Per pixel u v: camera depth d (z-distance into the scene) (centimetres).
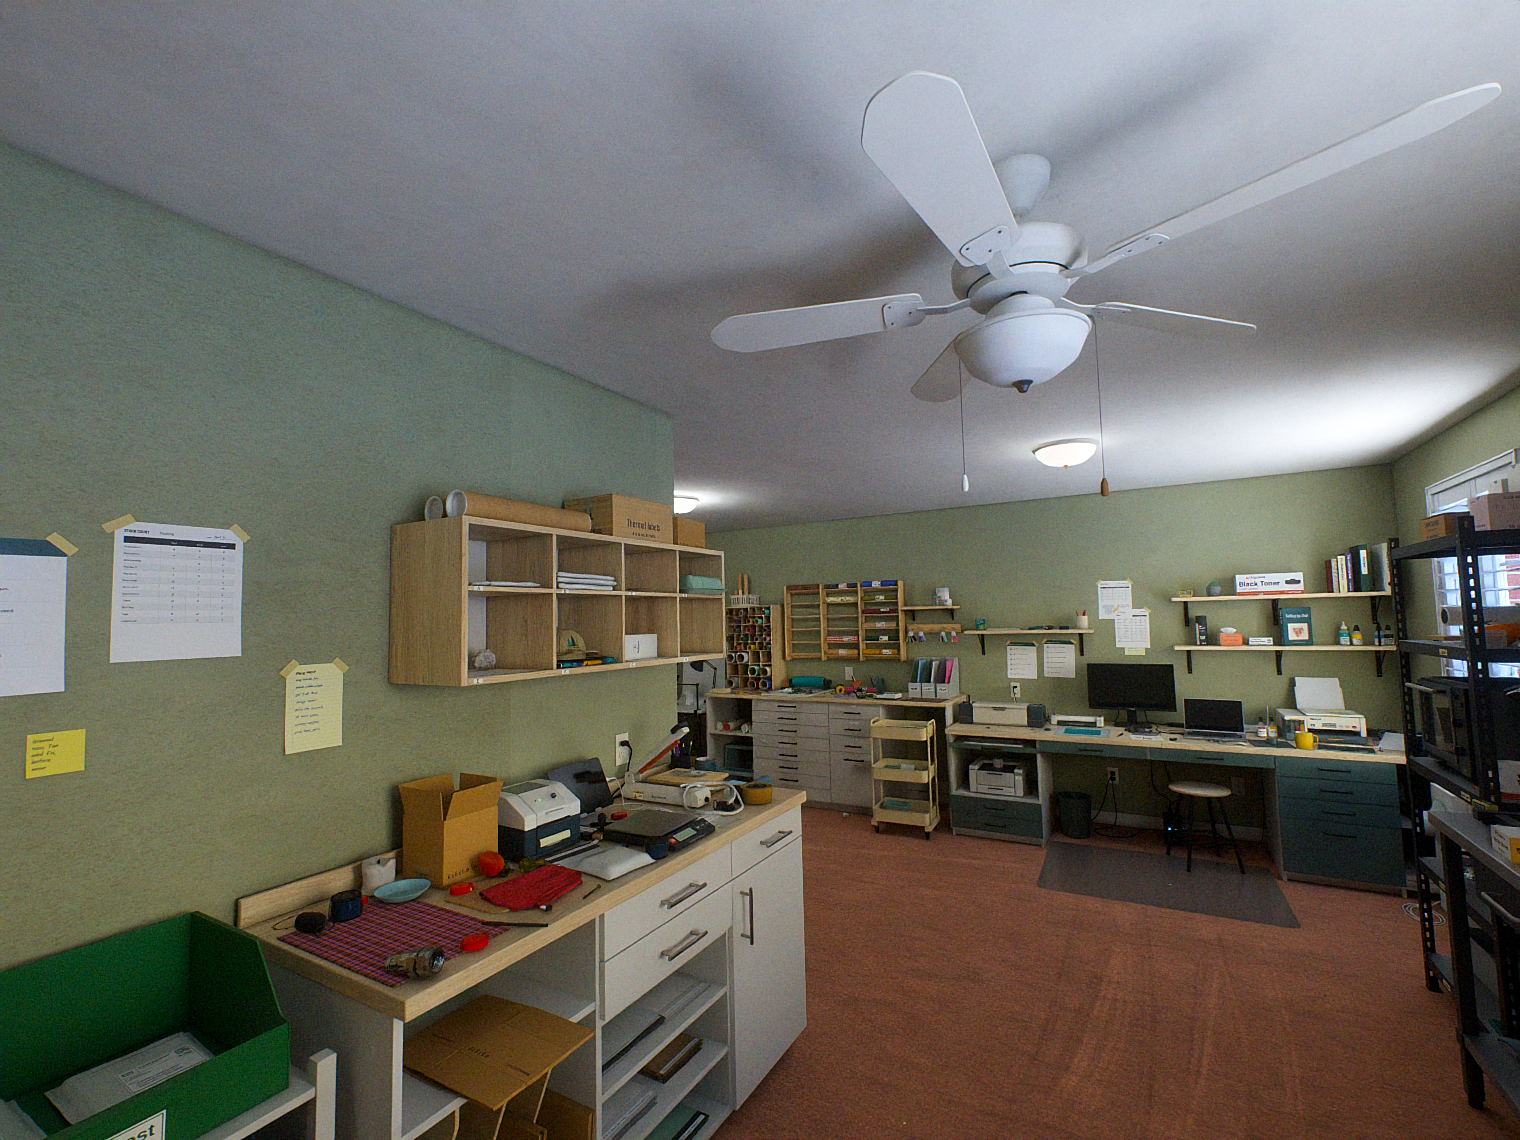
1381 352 238.8
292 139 123.1
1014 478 445.3
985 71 111.2
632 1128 171.3
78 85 110.1
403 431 185.6
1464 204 151.6
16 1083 114.8
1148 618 485.8
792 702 559.1
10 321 121.9
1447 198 149.2
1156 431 336.7
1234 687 458.8
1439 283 188.5
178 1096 101.5
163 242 141.8
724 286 180.5
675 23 101.0
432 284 176.1
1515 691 198.3
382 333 181.9
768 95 115.2
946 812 528.6
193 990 134.3
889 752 533.6
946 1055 237.0
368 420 177.3
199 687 142.9
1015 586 532.4
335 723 166.0
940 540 564.0
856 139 126.3
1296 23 103.6
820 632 614.9
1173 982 280.3
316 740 161.9
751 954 214.3
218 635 146.2
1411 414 317.4
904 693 564.1
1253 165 136.4
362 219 147.5
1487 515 226.6
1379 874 360.6
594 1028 157.9
